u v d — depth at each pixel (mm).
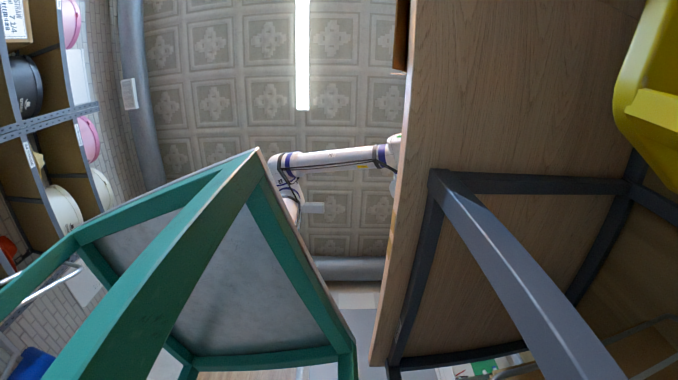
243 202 235
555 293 183
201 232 164
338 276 2943
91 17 1655
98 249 372
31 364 940
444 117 428
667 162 153
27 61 924
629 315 430
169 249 131
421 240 514
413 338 695
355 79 2415
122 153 2414
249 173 265
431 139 445
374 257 3061
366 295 2969
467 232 315
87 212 1622
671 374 208
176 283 127
